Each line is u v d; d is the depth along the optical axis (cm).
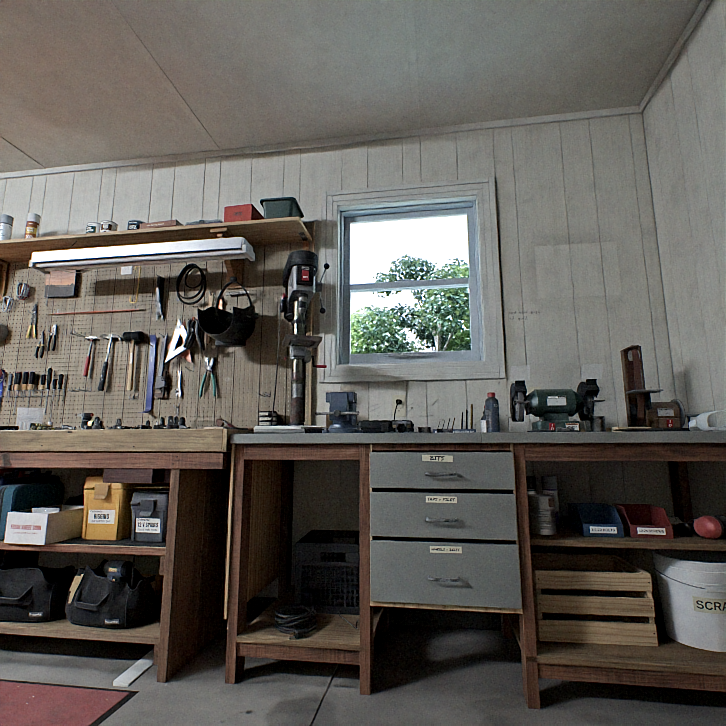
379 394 247.4
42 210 303.4
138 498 192.3
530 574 160.6
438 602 161.9
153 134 273.7
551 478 205.4
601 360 232.6
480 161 261.1
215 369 261.9
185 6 194.1
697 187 201.3
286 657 169.4
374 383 248.8
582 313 238.0
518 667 182.5
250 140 279.1
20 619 188.5
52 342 281.7
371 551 168.3
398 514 169.1
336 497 241.6
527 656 156.4
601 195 247.0
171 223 256.6
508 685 168.8
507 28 204.4
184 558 185.5
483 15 198.2
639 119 250.8
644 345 230.7
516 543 163.0
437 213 270.2
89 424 229.7
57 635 181.7
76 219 297.7
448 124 265.3
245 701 158.3
